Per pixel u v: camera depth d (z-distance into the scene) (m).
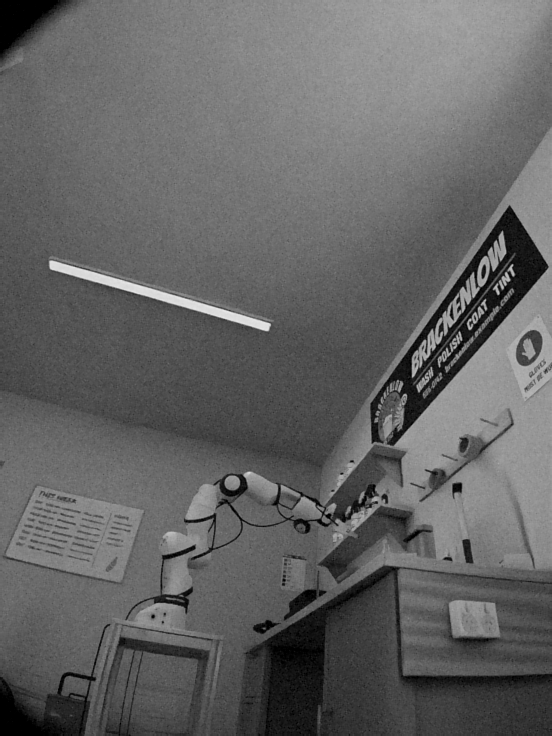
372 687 0.938
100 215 2.231
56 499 3.067
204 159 2.010
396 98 1.788
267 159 2.011
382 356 3.026
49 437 3.363
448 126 1.870
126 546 3.061
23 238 2.326
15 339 2.971
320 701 1.974
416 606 0.943
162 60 1.665
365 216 2.229
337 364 3.100
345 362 3.082
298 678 2.014
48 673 2.327
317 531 3.749
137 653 2.635
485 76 1.697
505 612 1.011
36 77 1.663
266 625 2.644
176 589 1.513
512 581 1.080
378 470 2.616
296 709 1.913
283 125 1.889
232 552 3.353
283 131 1.910
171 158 2.003
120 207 2.198
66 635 2.527
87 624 2.627
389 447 2.416
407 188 2.107
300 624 1.590
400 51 1.642
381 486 2.670
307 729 1.866
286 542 3.577
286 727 1.842
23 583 2.614
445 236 2.304
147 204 2.188
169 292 2.600
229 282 2.571
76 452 3.379
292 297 2.647
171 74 1.711
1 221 2.233
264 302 2.682
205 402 3.486
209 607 3.016
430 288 2.570
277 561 3.441
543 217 1.751
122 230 2.305
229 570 3.251
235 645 2.908
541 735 0.865
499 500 1.573
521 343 1.694
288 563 3.463
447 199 2.143
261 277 2.539
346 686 1.067
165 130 1.899
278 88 1.766
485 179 2.053
